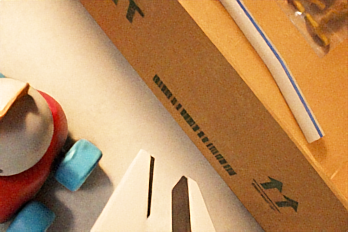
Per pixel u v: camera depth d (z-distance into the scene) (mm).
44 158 239
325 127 315
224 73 199
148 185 111
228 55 189
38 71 279
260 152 220
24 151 192
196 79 226
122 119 284
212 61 201
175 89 257
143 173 115
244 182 262
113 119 283
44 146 202
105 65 290
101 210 267
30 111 193
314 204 207
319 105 318
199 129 267
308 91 319
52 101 241
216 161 278
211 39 190
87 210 265
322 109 318
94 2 274
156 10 213
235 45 313
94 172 272
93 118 280
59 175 244
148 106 290
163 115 291
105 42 294
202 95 233
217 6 318
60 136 244
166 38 224
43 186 263
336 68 329
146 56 261
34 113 194
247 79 188
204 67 211
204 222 112
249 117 206
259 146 216
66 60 285
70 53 286
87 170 243
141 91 292
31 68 278
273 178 226
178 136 290
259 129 205
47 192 262
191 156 289
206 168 290
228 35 314
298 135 308
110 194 271
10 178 223
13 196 224
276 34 324
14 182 223
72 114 277
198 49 204
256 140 215
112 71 290
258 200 262
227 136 240
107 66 290
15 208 230
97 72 288
